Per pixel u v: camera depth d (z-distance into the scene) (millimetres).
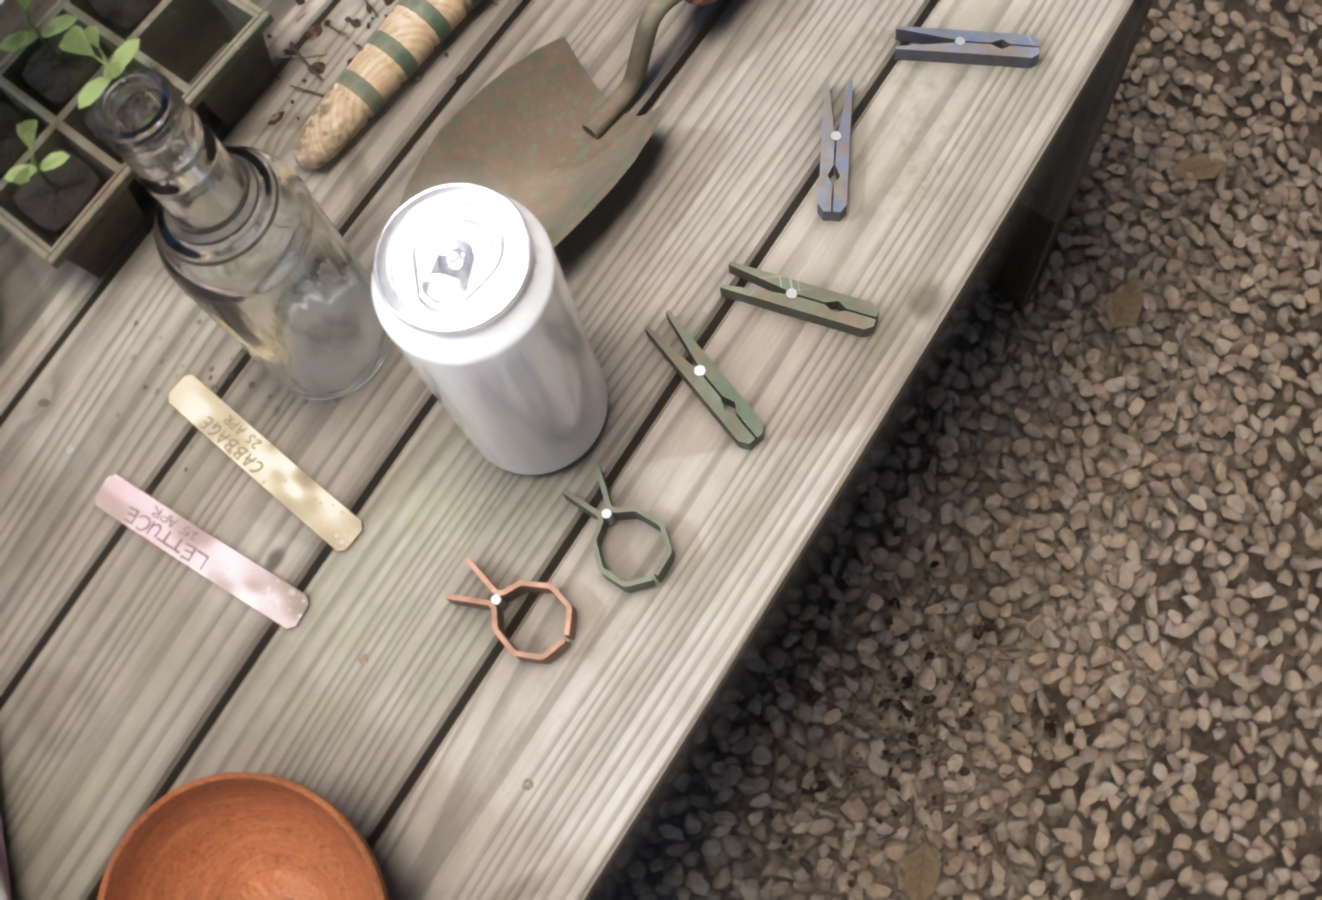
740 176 646
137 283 620
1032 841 1294
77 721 544
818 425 602
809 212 640
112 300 616
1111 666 1353
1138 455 1429
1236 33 1633
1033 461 1427
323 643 561
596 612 569
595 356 567
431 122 664
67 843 524
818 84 666
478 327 440
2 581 565
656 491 589
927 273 630
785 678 1354
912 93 665
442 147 613
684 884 1272
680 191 643
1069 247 1519
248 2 621
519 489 588
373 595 569
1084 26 682
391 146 649
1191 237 1528
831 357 614
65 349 607
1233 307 1497
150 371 604
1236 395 1457
